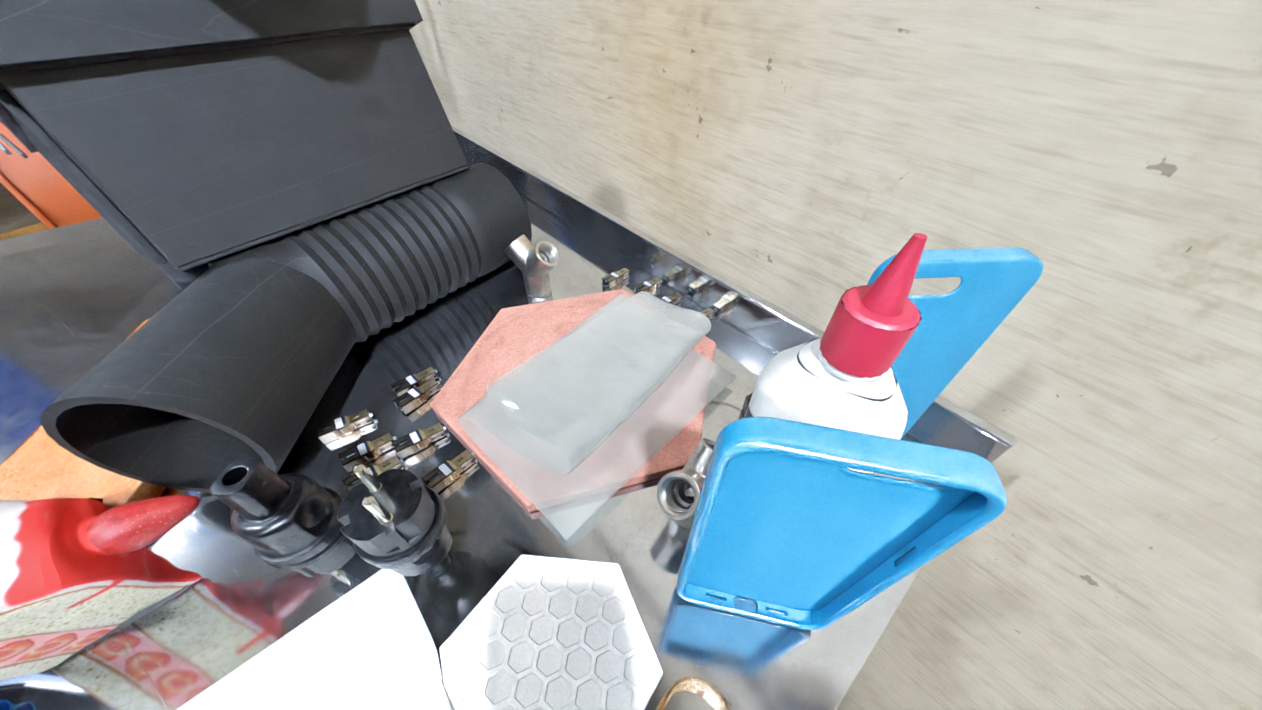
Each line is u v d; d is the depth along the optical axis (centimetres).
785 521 16.3
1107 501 28.8
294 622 22.5
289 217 30.8
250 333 25.6
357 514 18.7
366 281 33.0
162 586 21.8
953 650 47.0
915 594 47.2
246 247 29.4
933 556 13.9
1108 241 22.8
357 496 19.2
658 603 23.6
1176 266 21.4
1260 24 16.7
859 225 32.1
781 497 15.1
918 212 28.8
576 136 52.6
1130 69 19.6
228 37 26.1
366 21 31.2
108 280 43.7
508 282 45.1
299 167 30.7
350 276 32.1
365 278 32.8
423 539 19.8
